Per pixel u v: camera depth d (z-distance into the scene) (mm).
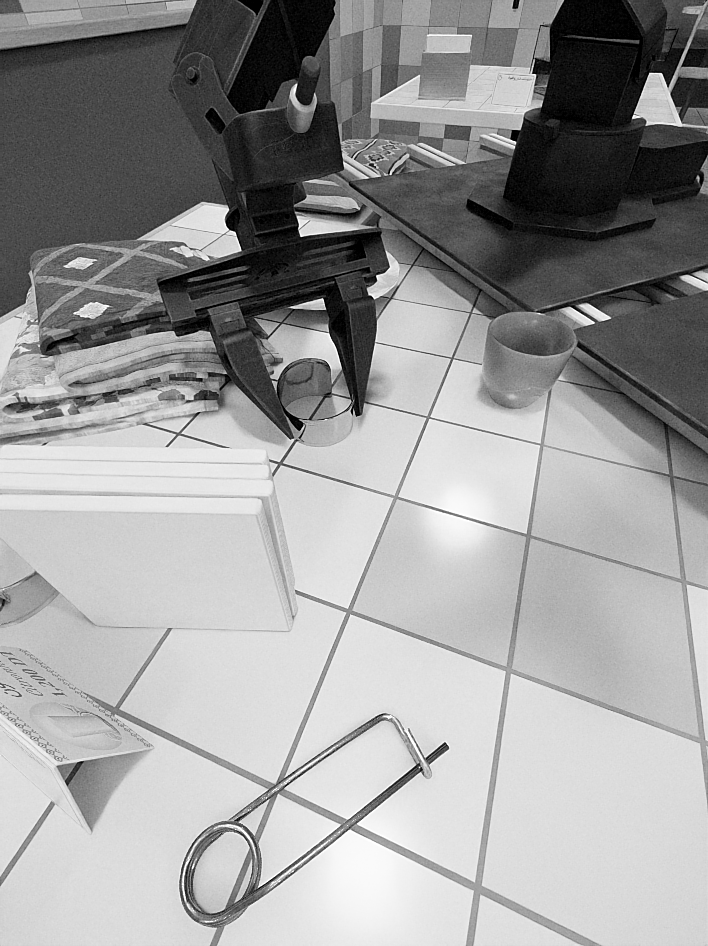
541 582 250
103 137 1063
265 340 406
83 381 314
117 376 322
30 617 238
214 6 254
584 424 337
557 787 188
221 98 258
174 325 274
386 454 316
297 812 183
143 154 1177
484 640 229
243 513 154
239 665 221
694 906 165
